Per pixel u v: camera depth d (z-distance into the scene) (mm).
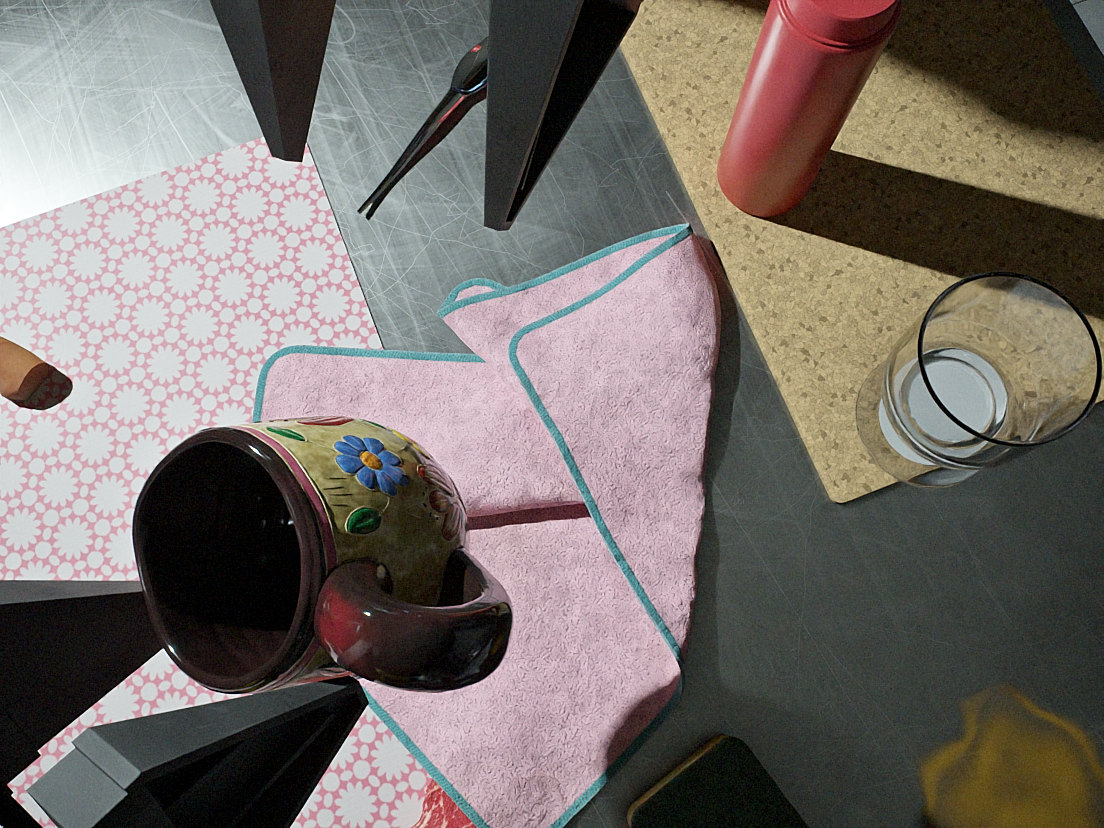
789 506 536
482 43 602
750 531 532
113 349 556
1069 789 499
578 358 542
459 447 530
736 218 574
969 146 586
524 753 496
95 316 561
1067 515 535
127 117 594
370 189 582
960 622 521
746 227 573
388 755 502
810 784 500
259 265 569
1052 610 523
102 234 573
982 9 610
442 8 614
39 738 343
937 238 571
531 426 536
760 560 529
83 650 347
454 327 553
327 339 558
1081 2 1666
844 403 546
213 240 573
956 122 590
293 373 551
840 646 517
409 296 566
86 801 246
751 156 522
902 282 565
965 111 592
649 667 512
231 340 557
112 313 561
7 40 607
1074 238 572
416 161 587
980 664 515
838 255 569
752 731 507
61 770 255
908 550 530
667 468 530
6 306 562
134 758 253
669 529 522
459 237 575
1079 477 541
